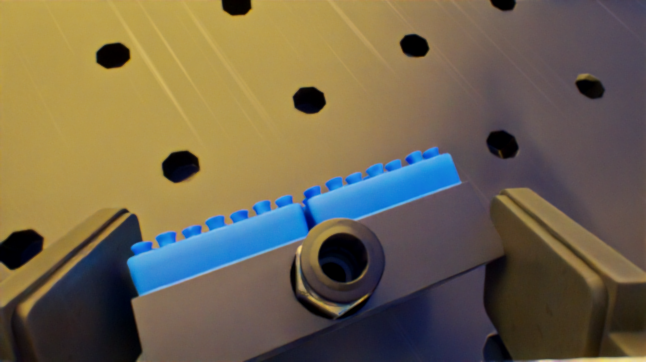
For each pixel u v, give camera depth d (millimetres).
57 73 150
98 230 81
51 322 64
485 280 99
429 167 94
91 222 84
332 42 169
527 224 76
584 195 153
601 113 168
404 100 161
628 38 186
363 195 90
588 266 62
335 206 88
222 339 75
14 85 147
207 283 79
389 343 126
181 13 166
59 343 65
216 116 150
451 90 165
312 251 69
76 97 147
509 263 85
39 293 62
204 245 82
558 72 175
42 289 63
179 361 73
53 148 139
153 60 157
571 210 150
